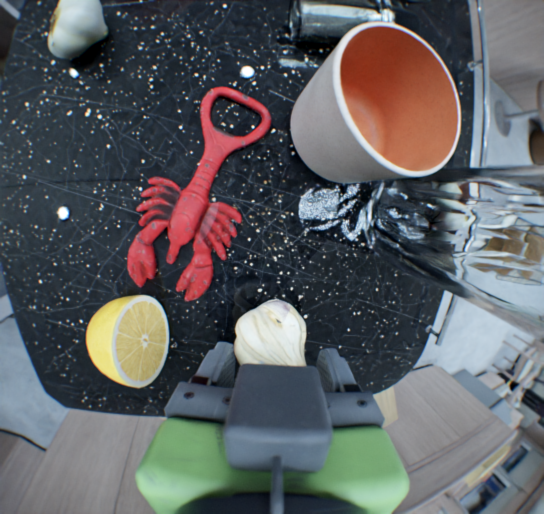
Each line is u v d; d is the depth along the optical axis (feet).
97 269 0.447
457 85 0.537
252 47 0.386
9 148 0.280
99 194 0.401
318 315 0.651
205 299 0.548
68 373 0.489
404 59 0.296
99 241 0.431
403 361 0.841
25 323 0.410
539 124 4.744
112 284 0.469
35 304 0.410
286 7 0.361
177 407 0.259
